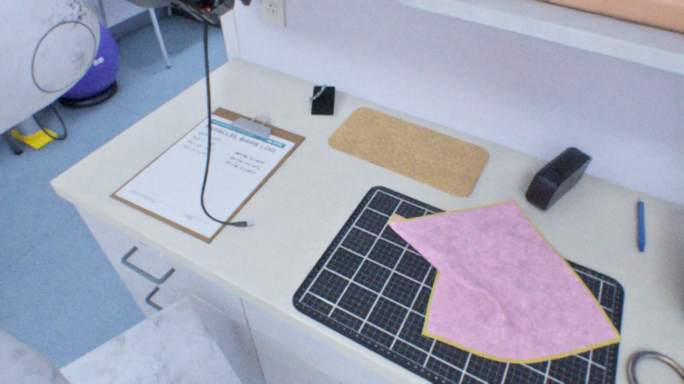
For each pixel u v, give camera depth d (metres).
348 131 0.925
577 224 0.763
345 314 0.628
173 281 0.861
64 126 2.277
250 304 0.726
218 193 0.787
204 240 0.713
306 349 0.731
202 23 3.254
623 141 0.782
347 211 0.770
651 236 0.748
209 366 0.662
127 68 2.780
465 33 0.800
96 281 1.678
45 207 1.937
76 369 0.653
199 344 0.686
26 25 0.203
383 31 0.881
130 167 0.835
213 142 0.887
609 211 0.787
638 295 0.664
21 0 0.200
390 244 0.719
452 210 0.778
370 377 0.669
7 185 2.026
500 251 0.711
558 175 0.740
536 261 0.699
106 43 2.338
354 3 0.873
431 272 0.682
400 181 0.827
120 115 2.428
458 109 0.911
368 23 0.887
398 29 0.862
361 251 0.707
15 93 0.215
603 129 0.786
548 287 0.665
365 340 0.601
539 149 0.877
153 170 0.824
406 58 0.895
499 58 0.799
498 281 0.670
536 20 0.488
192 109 0.972
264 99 1.007
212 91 1.025
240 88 1.037
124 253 0.909
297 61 1.047
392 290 0.657
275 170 0.836
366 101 1.012
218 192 0.788
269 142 0.891
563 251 0.720
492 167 0.862
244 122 0.926
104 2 2.866
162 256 0.794
